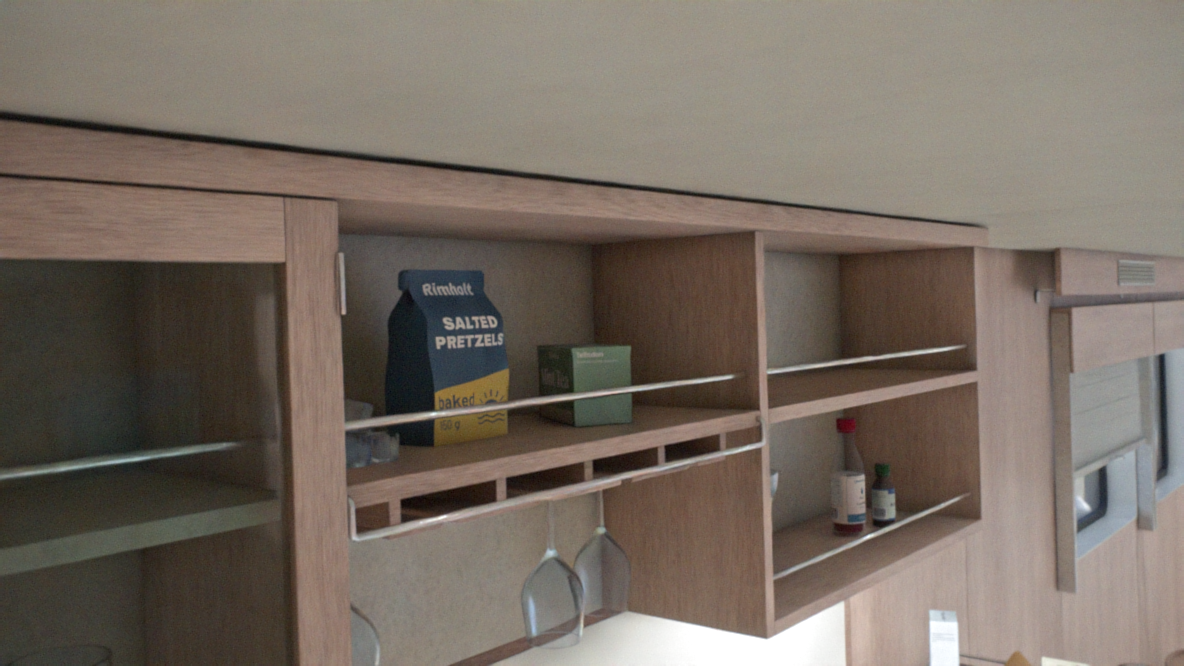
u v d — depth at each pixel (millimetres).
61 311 879
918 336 1876
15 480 848
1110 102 674
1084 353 3049
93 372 898
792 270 1836
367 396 1121
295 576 732
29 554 626
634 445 1062
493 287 1270
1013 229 1937
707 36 476
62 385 878
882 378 1697
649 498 1362
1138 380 3732
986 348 2609
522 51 493
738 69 545
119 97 565
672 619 1343
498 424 1077
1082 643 3199
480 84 561
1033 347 2892
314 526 743
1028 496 2835
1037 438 2903
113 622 907
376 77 537
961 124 741
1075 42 510
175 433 887
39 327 865
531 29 455
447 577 1204
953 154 895
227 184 696
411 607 1162
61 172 613
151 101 578
